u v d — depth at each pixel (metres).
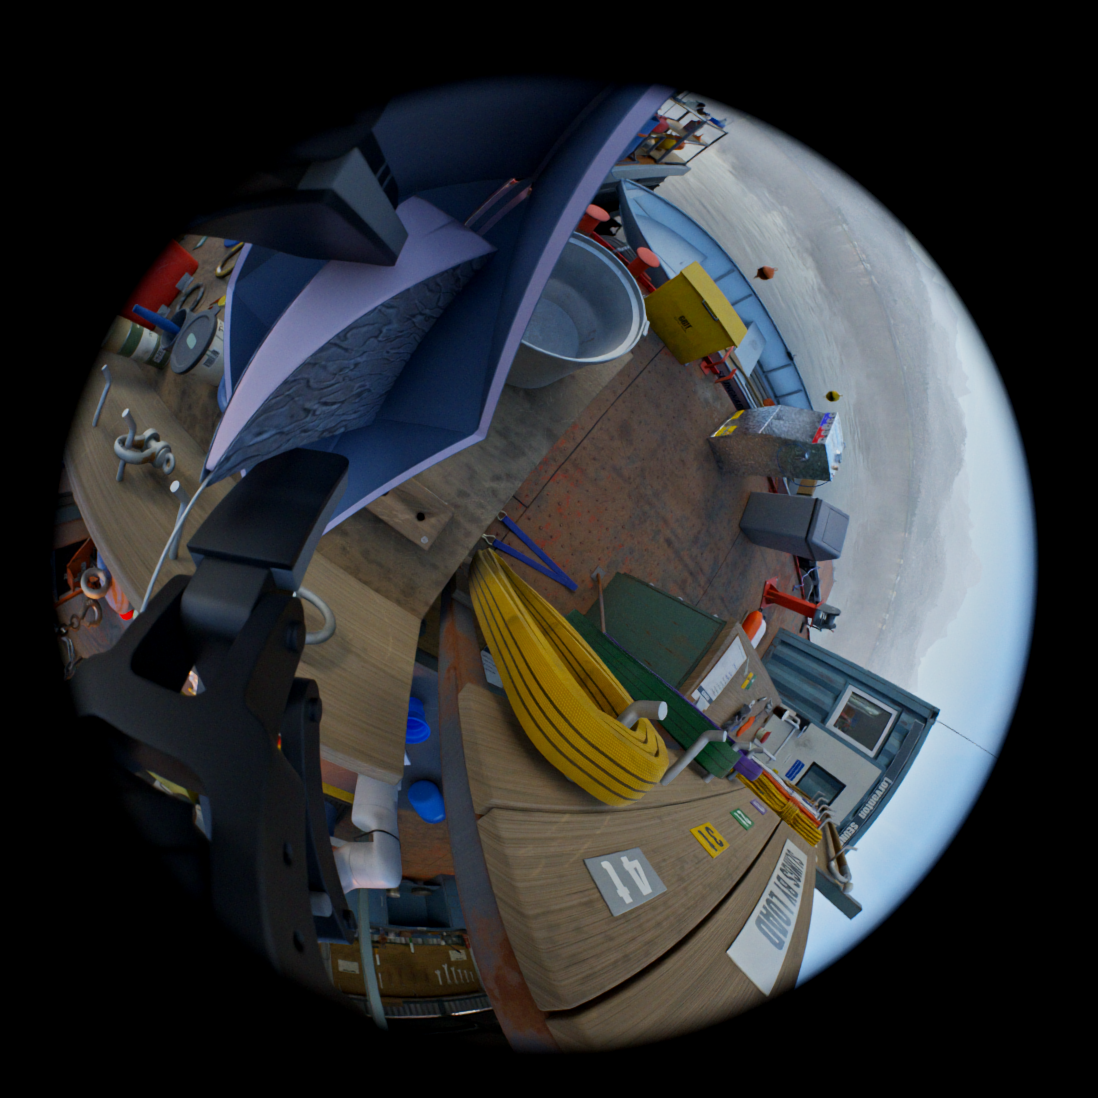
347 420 0.065
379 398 0.075
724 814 0.270
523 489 1.294
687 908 0.085
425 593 0.427
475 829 0.135
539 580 1.440
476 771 0.169
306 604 0.242
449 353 0.069
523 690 0.210
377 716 0.199
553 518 1.380
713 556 1.869
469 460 0.399
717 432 1.534
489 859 0.106
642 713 0.203
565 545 1.439
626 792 0.156
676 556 1.727
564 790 0.191
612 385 1.295
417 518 0.364
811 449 0.959
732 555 1.958
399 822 1.595
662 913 0.080
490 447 0.404
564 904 0.079
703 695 0.890
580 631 0.892
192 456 0.183
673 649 1.012
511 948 0.052
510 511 1.301
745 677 1.017
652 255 0.856
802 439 1.115
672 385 1.409
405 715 0.226
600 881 0.103
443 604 0.580
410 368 0.079
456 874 0.112
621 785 0.157
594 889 0.096
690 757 0.290
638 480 1.488
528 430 0.415
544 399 0.409
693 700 0.873
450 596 0.570
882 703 1.195
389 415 0.093
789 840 0.227
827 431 0.889
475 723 0.212
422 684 0.505
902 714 0.929
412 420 0.087
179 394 0.150
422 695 0.511
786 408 1.214
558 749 0.174
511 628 0.277
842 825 0.805
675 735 0.447
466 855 0.121
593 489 1.412
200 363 0.119
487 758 0.179
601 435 1.349
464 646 0.393
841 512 1.199
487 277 0.053
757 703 1.217
